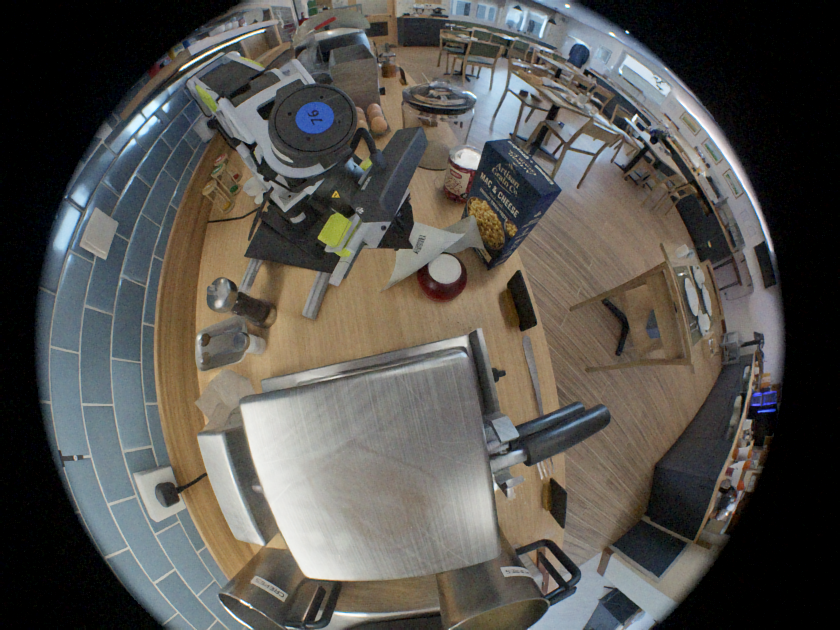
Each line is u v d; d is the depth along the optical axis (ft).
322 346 1.247
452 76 6.031
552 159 5.078
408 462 0.501
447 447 0.507
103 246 0.333
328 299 1.285
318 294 1.220
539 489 1.126
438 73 6.078
